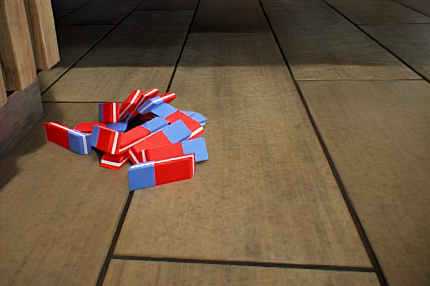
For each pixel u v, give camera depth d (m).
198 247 0.271
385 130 0.410
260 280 0.244
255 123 0.436
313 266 0.254
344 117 0.441
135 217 0.302
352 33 0.764
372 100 0.479
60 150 0.400
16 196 0.333
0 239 0.287
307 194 0.319
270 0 1.127
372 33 0.759
